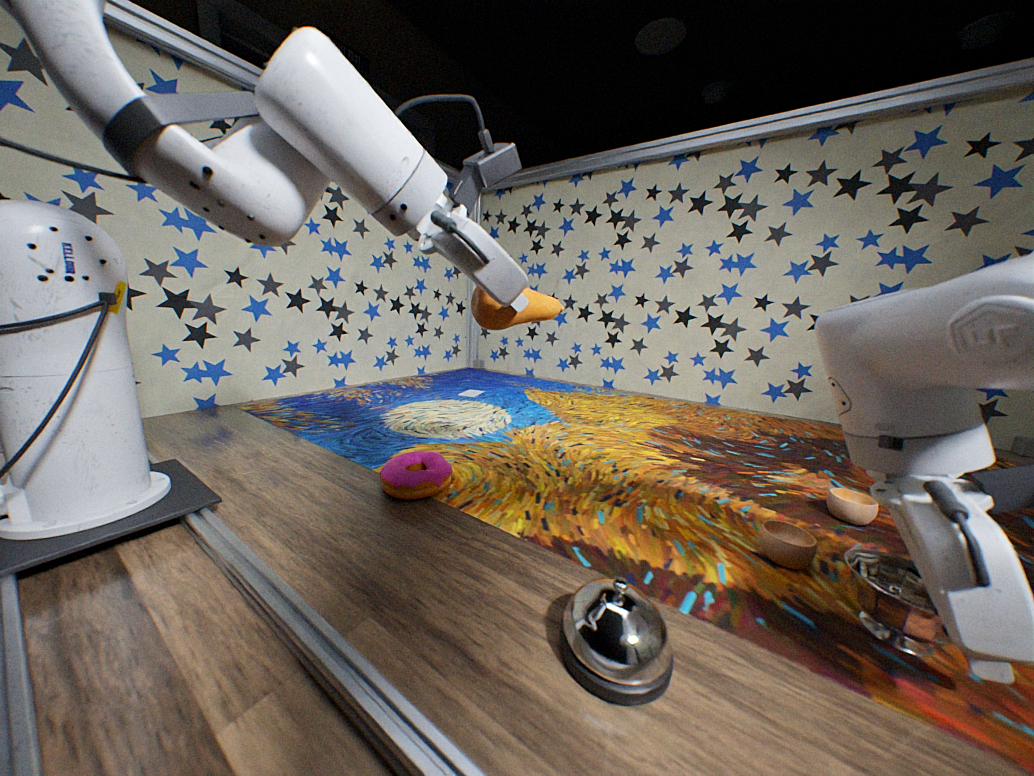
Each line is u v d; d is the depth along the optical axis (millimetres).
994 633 202
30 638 266
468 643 277
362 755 205
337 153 265
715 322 1065
